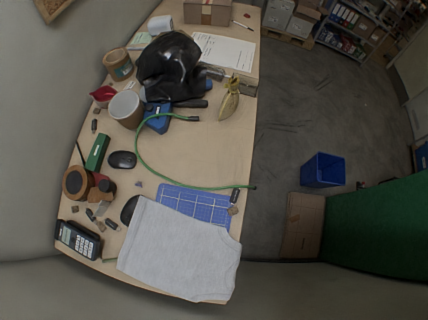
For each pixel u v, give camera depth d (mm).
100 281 418
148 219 480
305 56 1968
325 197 1438
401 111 1919
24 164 314
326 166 1419
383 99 1922
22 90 259
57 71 371
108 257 441
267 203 1405
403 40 2489
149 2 731
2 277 129
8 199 248
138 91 613
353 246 908
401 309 194
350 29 1576
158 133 562
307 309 424
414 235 442
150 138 561
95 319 226
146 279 426
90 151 536
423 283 254
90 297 305
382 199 767
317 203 1380
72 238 396
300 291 606
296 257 1255
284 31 1903
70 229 404
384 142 1676
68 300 240
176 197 509
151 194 510
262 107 1664
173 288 424
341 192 1457
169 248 461
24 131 300
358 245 863
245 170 546
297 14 1591
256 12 829
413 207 505
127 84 621
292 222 1327
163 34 515
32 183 350
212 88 628
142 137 560
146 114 534
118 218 481
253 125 592
